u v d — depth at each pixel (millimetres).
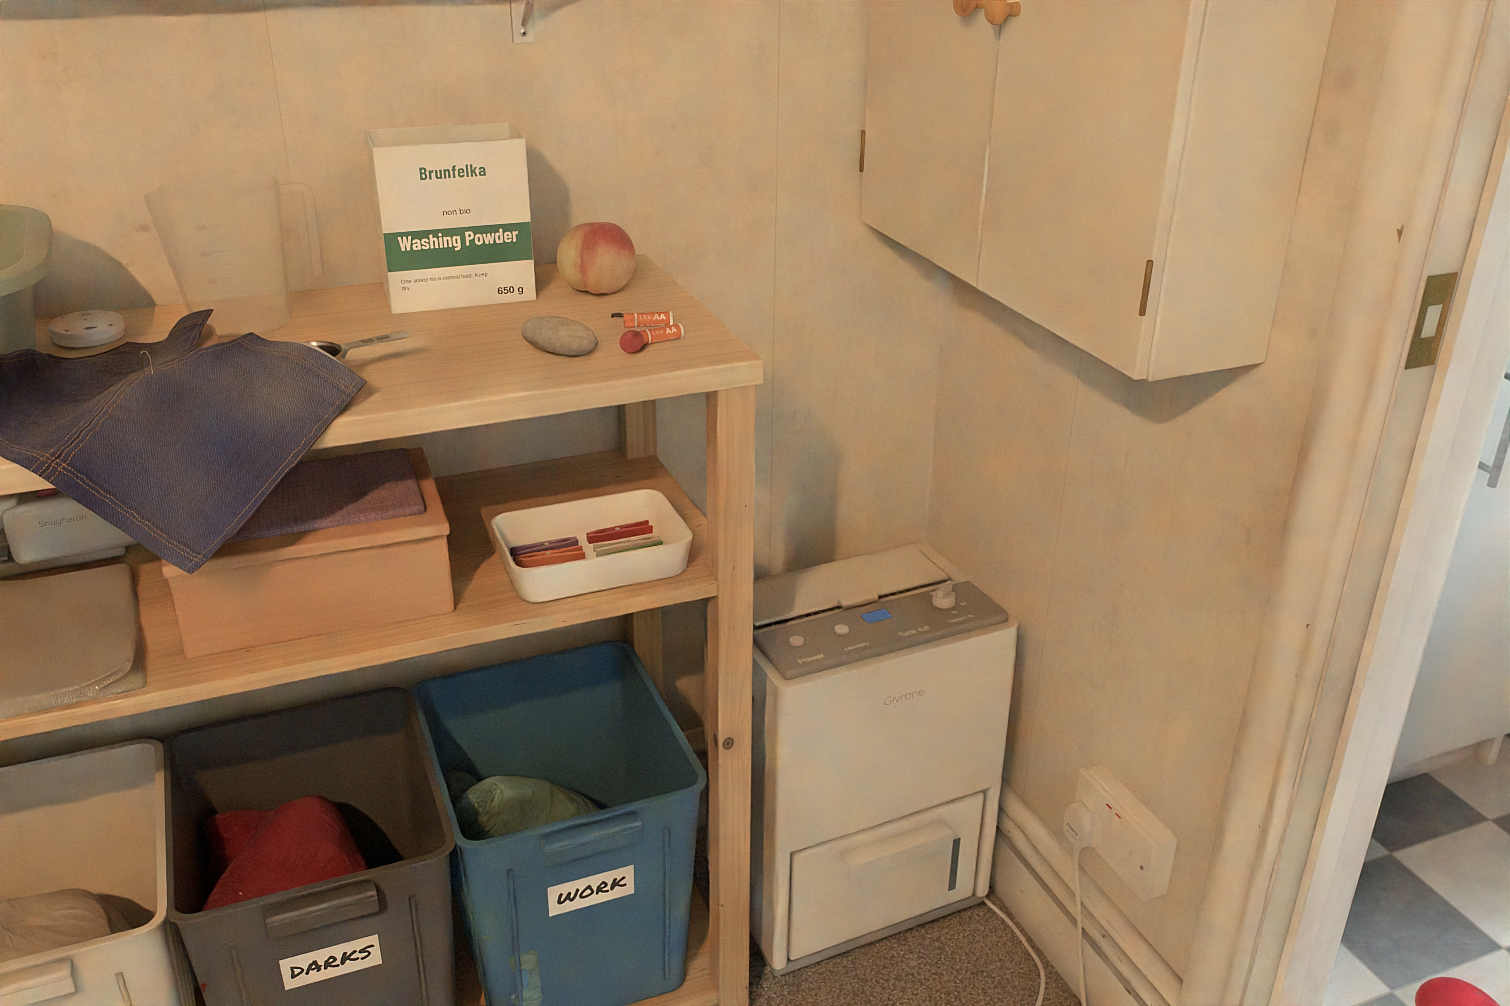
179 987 1400
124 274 1385
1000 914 1851
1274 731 1301
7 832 1532
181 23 1306
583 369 1241
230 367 1159
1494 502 1831
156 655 1247
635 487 1567
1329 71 1121
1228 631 1360
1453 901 1889
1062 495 1602
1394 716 1314
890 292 1752
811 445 1809
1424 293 1071
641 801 1471
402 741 1677
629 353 1279
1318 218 1158
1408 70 1025
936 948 1799
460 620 1306
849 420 1815
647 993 1632
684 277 1629
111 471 1072
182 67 1323
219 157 1371
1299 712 1265
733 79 1545
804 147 1616
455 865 1579
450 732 1705
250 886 1443
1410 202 1053
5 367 1103
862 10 1569
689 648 1879
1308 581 1224
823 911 1691
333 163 1417
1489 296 1086
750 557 1376
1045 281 1300
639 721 1718
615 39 1474
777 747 1540
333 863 1477
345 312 1373
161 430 1087
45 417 1123
